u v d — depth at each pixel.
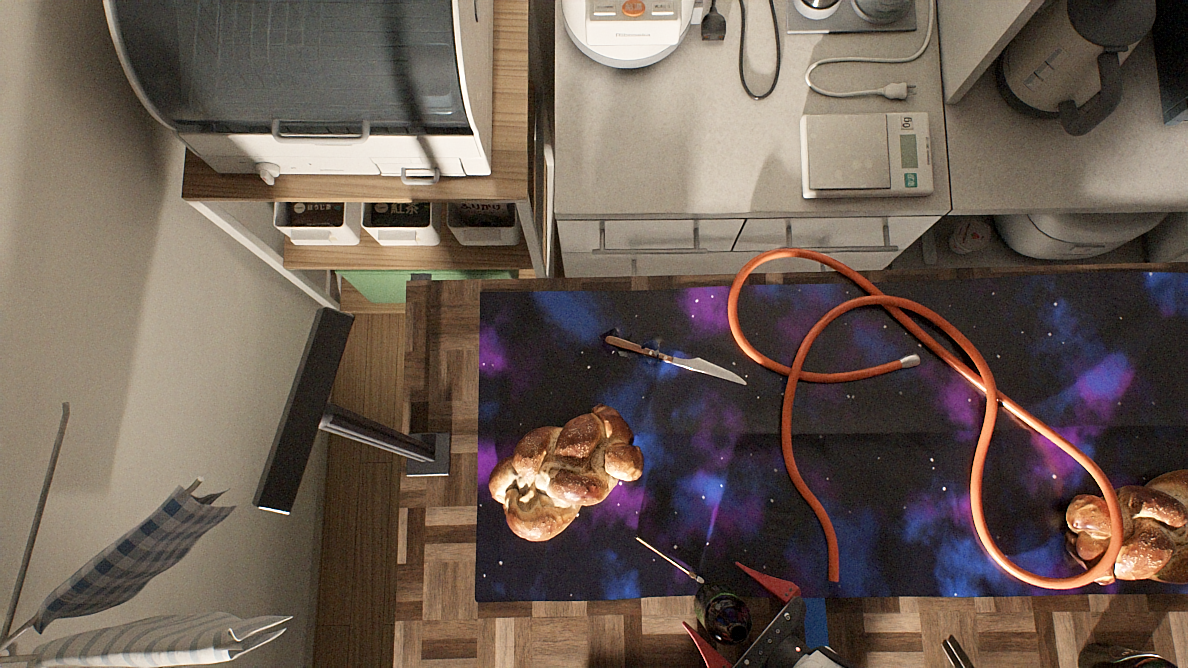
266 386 1.831
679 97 1.410
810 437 1.280
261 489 0.725
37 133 1.111
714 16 1.415
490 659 1.224
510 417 1.290
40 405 1.111
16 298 1.068
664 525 1.258
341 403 2.219
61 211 1.156
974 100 1.405
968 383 1.296
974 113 1.401
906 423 1.284
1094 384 1.296
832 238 1.499
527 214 1.466
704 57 1.424
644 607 1.236
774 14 1.432
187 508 1.035
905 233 1.478
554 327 1.317
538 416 1.290
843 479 1.270
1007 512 1.260
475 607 1.238
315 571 2.114
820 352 1.308
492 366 1.306
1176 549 1.205
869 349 1.308
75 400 1.183
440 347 1.313
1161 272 1.329
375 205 1.721
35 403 1.102
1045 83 1.317
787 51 1.425
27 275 1.088
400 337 2.253
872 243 1.529
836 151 1.360
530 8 1.567
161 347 1.406
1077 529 1.222
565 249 1.547
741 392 1.296
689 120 1.402
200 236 1.542
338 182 1.405
